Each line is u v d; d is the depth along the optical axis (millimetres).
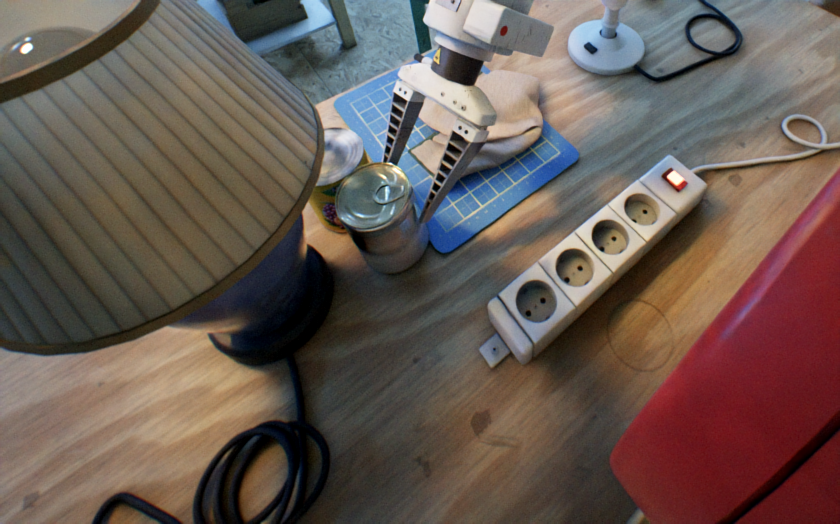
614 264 491
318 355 468
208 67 269
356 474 404
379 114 684
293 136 325
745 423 98
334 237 554
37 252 228
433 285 516
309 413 434
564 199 591
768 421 95
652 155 638
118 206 236
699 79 741
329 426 427
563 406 438
